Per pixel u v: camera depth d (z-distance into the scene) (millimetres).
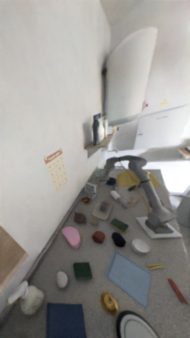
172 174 1540
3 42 323
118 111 1136
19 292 360
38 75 447
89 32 763
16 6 339
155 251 512
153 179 958
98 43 925
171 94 1145
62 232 698
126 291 426
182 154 1228
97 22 849
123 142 1676
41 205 587
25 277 547
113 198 901
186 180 1485
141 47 844
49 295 487
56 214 739
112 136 1060
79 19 637
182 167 1432
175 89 1112
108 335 356
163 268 454
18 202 455
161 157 1503
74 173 893
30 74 415
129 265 493
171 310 362
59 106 596
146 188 561
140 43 833
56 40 505
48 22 452
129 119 1144
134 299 405
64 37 549
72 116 731
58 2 482
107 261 533
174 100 1156
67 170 782
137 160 566
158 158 1530
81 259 575
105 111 1283
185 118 1095
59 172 692
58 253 638
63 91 607
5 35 325
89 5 710
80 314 406
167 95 1164
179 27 920
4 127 361
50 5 448
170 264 459
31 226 544
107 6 886
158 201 537
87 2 684
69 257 601
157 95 1206
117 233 597
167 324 342
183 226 1264
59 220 789
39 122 489
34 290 423
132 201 759
